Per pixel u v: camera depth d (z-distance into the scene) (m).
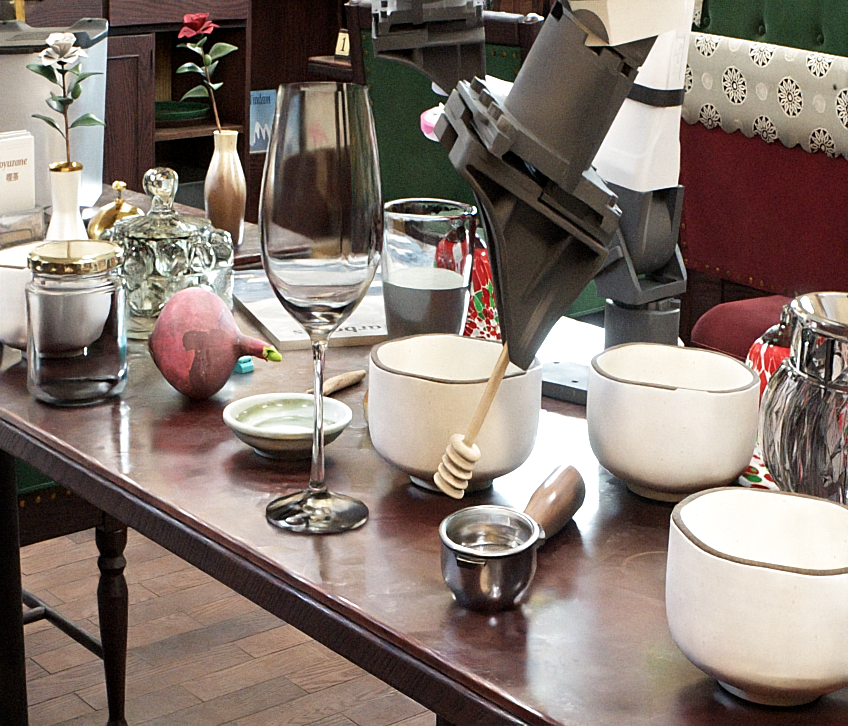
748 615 0.828
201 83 5.112
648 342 1.316
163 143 5.289
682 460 1.105
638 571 1.033
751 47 2.589
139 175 4.750
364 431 1.262
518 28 2.862
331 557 1.030
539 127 0.877
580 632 0.946
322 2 5.550
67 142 1.487
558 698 0.870
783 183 2.637
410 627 0.941
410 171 3.176
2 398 1.313
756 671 0.836
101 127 2.056
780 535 0.929
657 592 1.005
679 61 1.264
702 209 2.804
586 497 1.151
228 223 1.854
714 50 2.640
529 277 0.928
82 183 1.938
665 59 1.251
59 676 2.585
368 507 1.113
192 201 4.962
